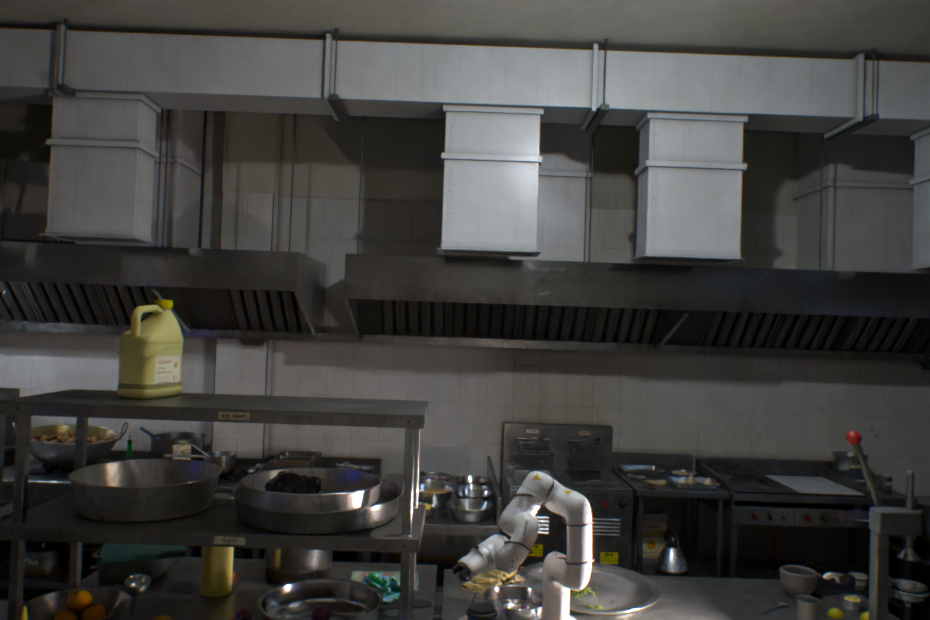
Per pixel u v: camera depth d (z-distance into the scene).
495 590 2.471
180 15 3.792
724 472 5.286
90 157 3.973
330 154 5.440
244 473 4.921
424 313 5.068
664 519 5.063
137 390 2.238
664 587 2.741
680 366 5.425
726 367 5.428
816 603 2.391
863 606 2.614
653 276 4.506
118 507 2.146
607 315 5.102
